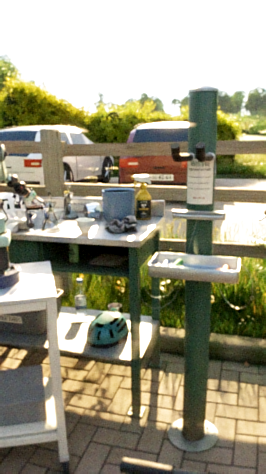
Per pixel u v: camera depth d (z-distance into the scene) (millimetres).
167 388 2020
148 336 1982
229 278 1271
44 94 14871
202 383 1572
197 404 1591
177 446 1613
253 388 1997
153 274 1343
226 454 1560
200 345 1527
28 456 1565
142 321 2141
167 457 1562
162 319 2560
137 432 1713
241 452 1566
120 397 1956
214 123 1342
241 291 2679
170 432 1699
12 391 1502
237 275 1264
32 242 1766
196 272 1298
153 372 2161
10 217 1912
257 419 1764
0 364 2254
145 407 1878
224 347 2253
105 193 1843
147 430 1724
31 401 1446
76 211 2184
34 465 1515
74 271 1760
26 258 1795
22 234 1739
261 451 1562
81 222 1680
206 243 1433
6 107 15086
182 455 1572
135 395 1804
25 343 1934
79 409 1870
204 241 1428
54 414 1518
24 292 1331
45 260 1809
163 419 1792
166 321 2554
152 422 1775
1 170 1661
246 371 2148
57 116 15117
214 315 2628
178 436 1672
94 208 1986
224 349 2254
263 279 2822
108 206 1847
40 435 1421
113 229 1715
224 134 13030
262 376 2096
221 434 1681
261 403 1877
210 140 1347
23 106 15067
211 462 1524
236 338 2310
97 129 13956
